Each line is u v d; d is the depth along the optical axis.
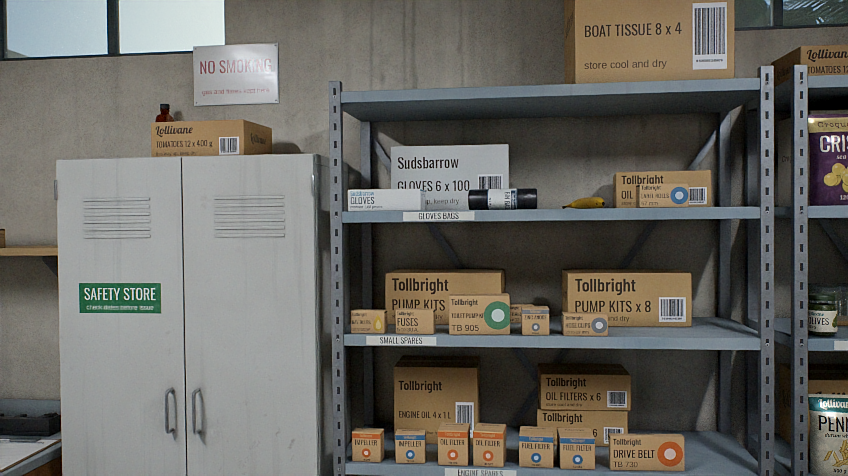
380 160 2.607
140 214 2.253
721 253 2.428
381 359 2.622
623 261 2.494
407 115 2.432
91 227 2.277
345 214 2.161
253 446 2.225
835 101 2.229
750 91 2.035
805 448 2.008
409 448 2.167
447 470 2.137
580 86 2.067
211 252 2.229
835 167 2.002
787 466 2.110
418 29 2.581
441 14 2.569
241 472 2.232
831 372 2.251
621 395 2.299
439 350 2.595
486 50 2.552
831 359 2.429
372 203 2.160
